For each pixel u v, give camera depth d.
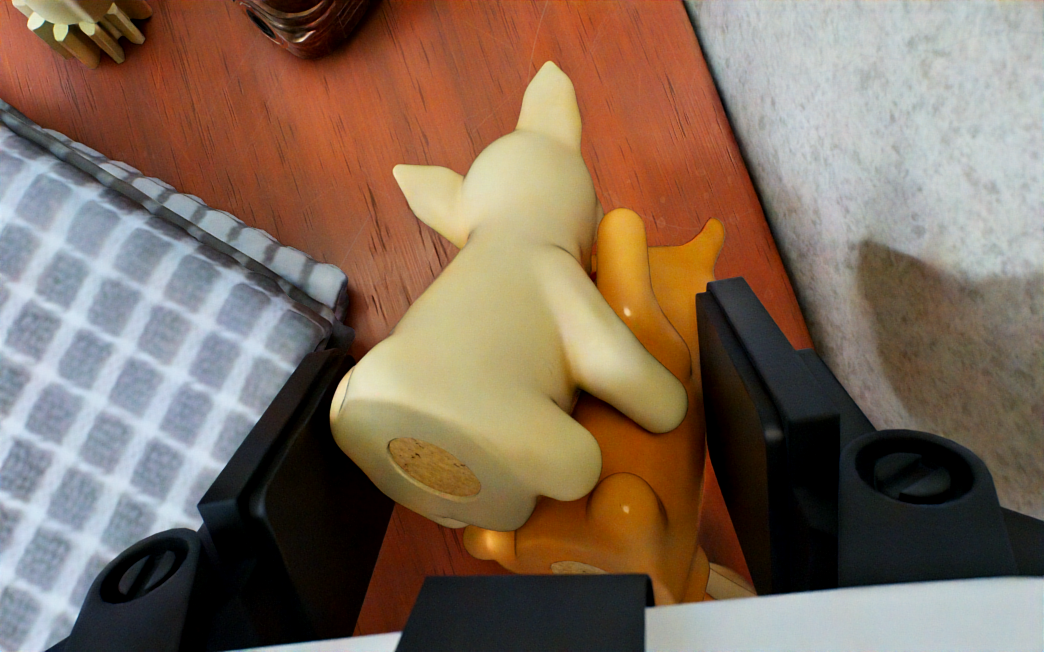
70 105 0.192
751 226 0.197
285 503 0.080
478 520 0.095
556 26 0.201
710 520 0.188
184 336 0.128
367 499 0.106
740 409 0.078
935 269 0.143
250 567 0.075
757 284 0.196
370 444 0.089
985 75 0.116
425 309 0.088
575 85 0.199
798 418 0.065
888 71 0.137
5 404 0.123
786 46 0.168
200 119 0.193
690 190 0.198
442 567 0.184
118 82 0.193
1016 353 0.129
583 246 0.112
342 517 0.096
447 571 0.184
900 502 0.056
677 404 0.092
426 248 0.192
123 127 0.192
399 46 0.198
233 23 0.197
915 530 0.053
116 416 0.124
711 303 0.094
